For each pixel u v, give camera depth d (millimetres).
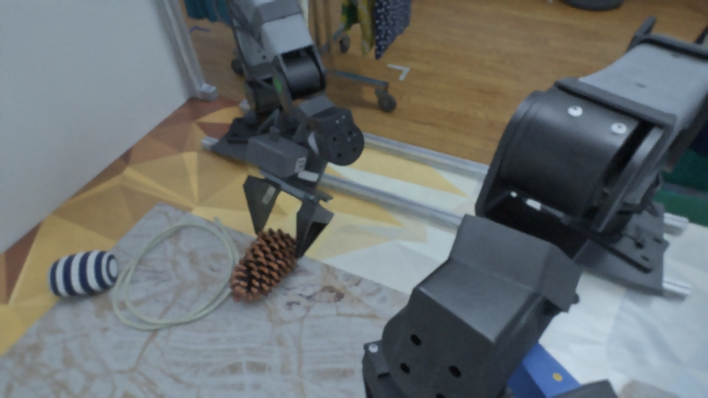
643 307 682
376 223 802
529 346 230
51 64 755
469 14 2948
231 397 602
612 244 717
